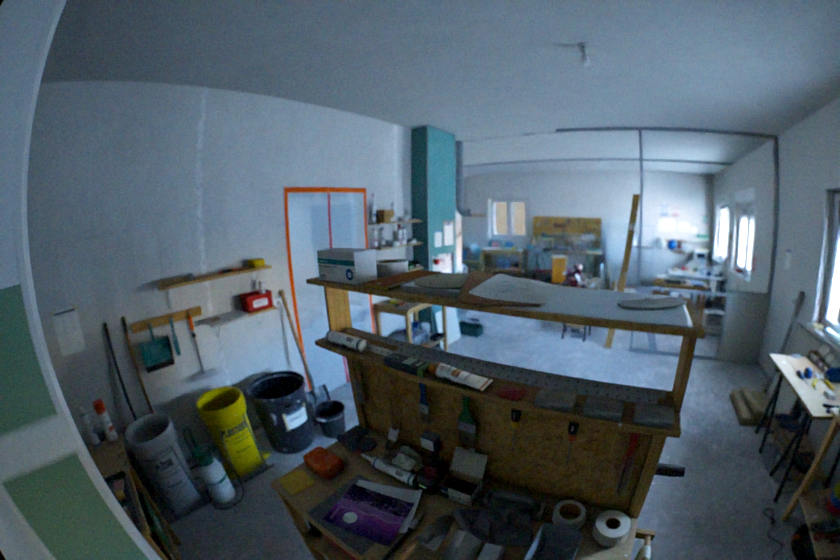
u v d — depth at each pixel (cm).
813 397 132.5
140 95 115.5
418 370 97.0
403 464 115.2
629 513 89.3
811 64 113.6
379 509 95.6
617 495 92.0
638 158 569.9
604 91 254.1
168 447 119.1
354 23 139.0
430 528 89.4
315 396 260.2
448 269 502.9
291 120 241.5
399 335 386.1
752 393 255.8
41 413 23.3
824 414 114.0
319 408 246.5
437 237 423.8
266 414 195.5
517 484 109.9
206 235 188.5
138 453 100.7
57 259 80.0
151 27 72.6
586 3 126.5
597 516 87.9
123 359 126.8
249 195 218.7
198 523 116.2
